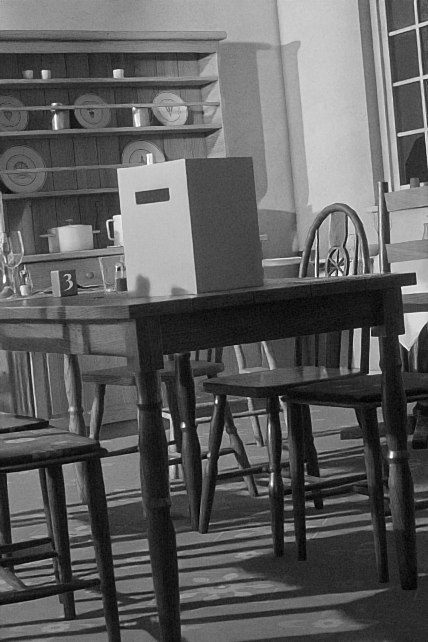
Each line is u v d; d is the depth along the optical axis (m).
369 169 6.550
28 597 2.693
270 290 2.821
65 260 5.932
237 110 6.957
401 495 3.043
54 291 3.676
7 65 6.255
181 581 3.343
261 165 7.033
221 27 6.907
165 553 2.720
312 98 6.900
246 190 3.028
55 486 3.038
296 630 2.833
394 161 6.517
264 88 7.044
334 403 3.208
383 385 3.045
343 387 3.334
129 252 3.040
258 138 7.024
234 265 2.992
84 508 4.442
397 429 3.037
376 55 6.520
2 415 3.408
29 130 6.310
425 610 2.893
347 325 2.979
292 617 2.933
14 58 6.273
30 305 3.179
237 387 3.614
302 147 7.024
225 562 3.501
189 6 6.809
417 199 3.510
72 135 6.338
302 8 6.892
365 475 3.671
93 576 3.480
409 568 3.059
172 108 6.690
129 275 3.048
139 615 3.063
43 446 2.761
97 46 6.292
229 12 6.932
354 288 2.935
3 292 4.165
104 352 2.865
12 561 3.016
